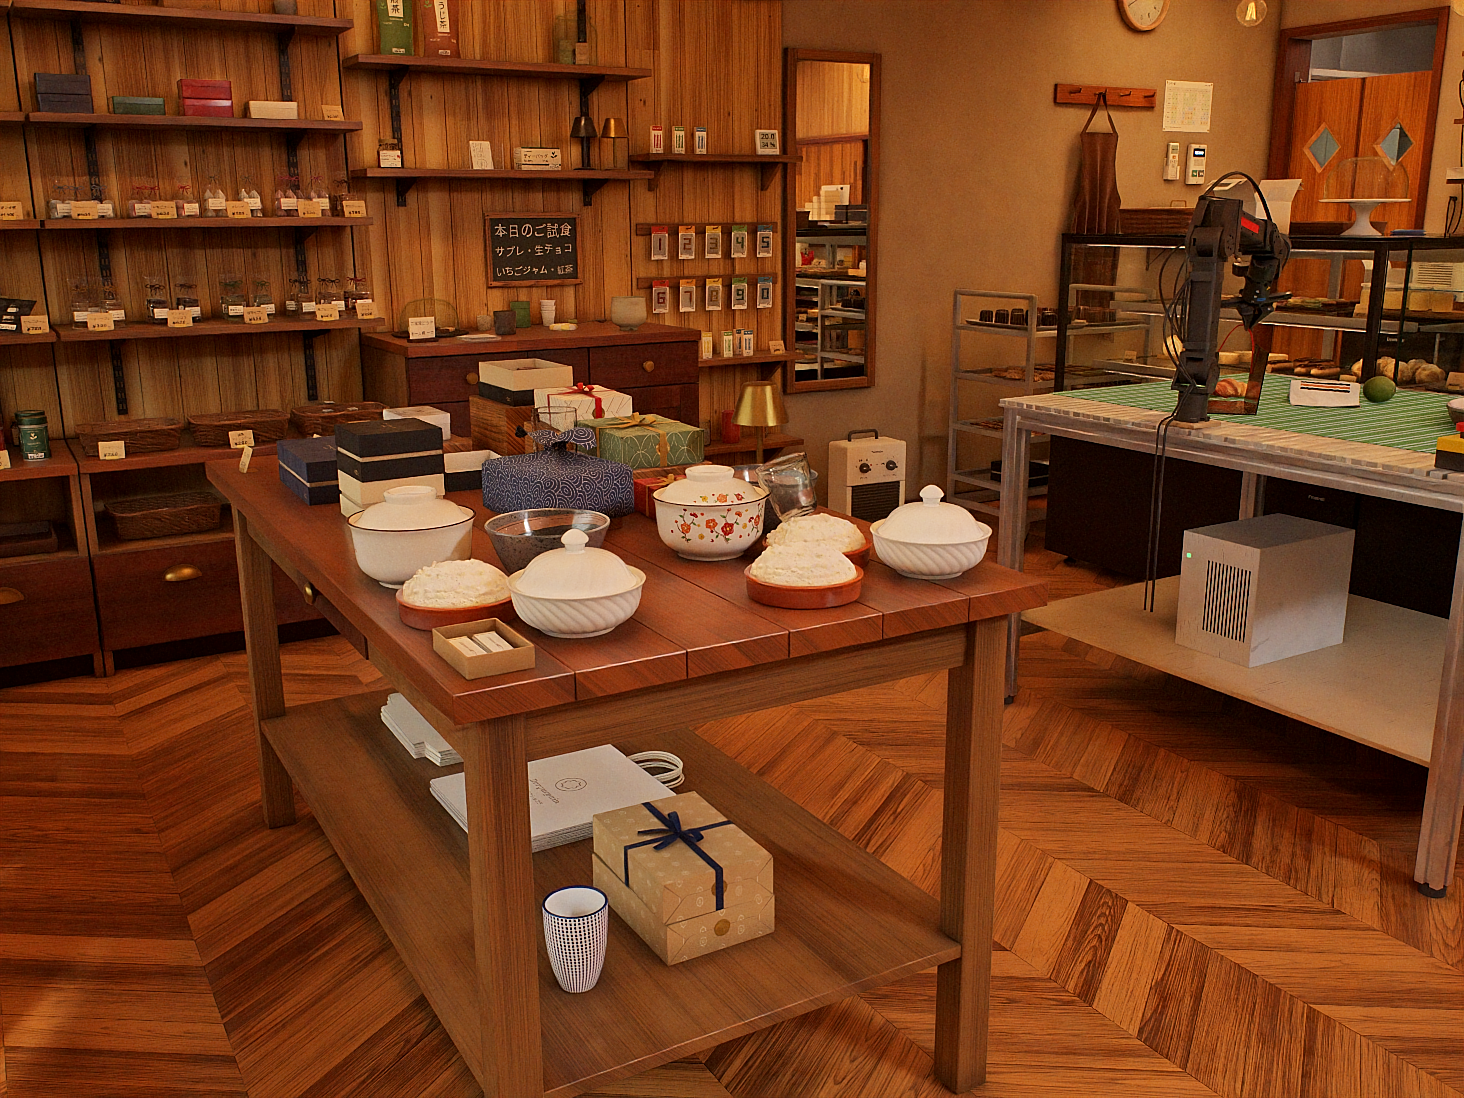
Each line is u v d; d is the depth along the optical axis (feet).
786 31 15.508
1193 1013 6.763
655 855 5.978
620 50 14.449
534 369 8.438
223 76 12.520
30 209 11.954
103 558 11.532
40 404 12.329
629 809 6.437
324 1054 6.480
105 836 8.775
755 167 15.615
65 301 12.252
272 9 12.611
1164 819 8.916
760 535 6.001
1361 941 7.415
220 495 13.325
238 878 8.207
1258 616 9.491
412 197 13.653
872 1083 6.237
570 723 4.740
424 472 6.682
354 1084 6.255
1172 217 13.549
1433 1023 6.665
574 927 5.459
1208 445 8.825
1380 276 11.395
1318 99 19.441
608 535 6.414
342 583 5.610
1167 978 7.072
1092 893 7.957
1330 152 22.242
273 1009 6.850
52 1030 6.686
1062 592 14.224
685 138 15.082
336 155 13.187
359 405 13.202
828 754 10.022
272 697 8.673
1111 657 12.148
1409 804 9.114
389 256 13.663
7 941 7.510
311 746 8.235
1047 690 11.325
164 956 7.348
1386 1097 6.113
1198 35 18.823
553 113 14.219
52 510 12.577
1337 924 7.593
